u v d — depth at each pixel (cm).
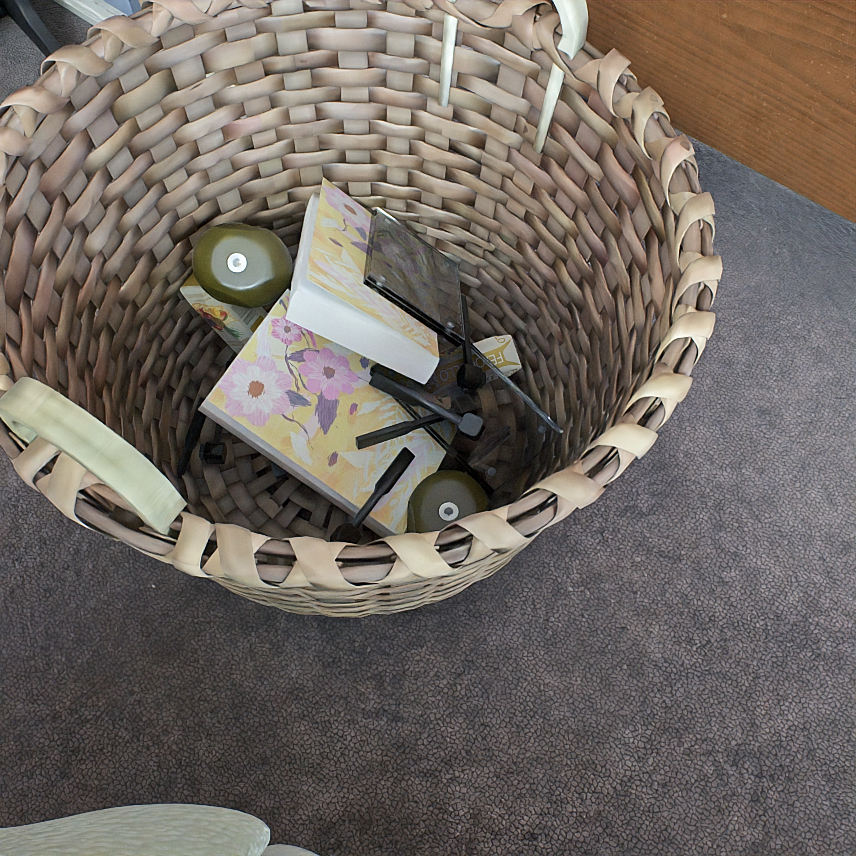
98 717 68.5
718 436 80.0
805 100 82.0
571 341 74.6
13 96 54.5
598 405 66.3
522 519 44.3
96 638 71.4
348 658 70.7
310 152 75.2
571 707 68.9
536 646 71.1
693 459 78.9
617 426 44.6
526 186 71.5
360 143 74.7
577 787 66.2
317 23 65.0
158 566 74.3
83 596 73.0
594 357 69.7
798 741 67.8
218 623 72.0
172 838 30.9
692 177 53.5
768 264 89.1
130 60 60.4
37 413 37.6
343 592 48.9
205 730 68.1
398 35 65.8
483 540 41.5
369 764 67.0
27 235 57.5
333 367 70.4
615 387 62.5
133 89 62.2
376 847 64.3
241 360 66.3
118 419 69.6
